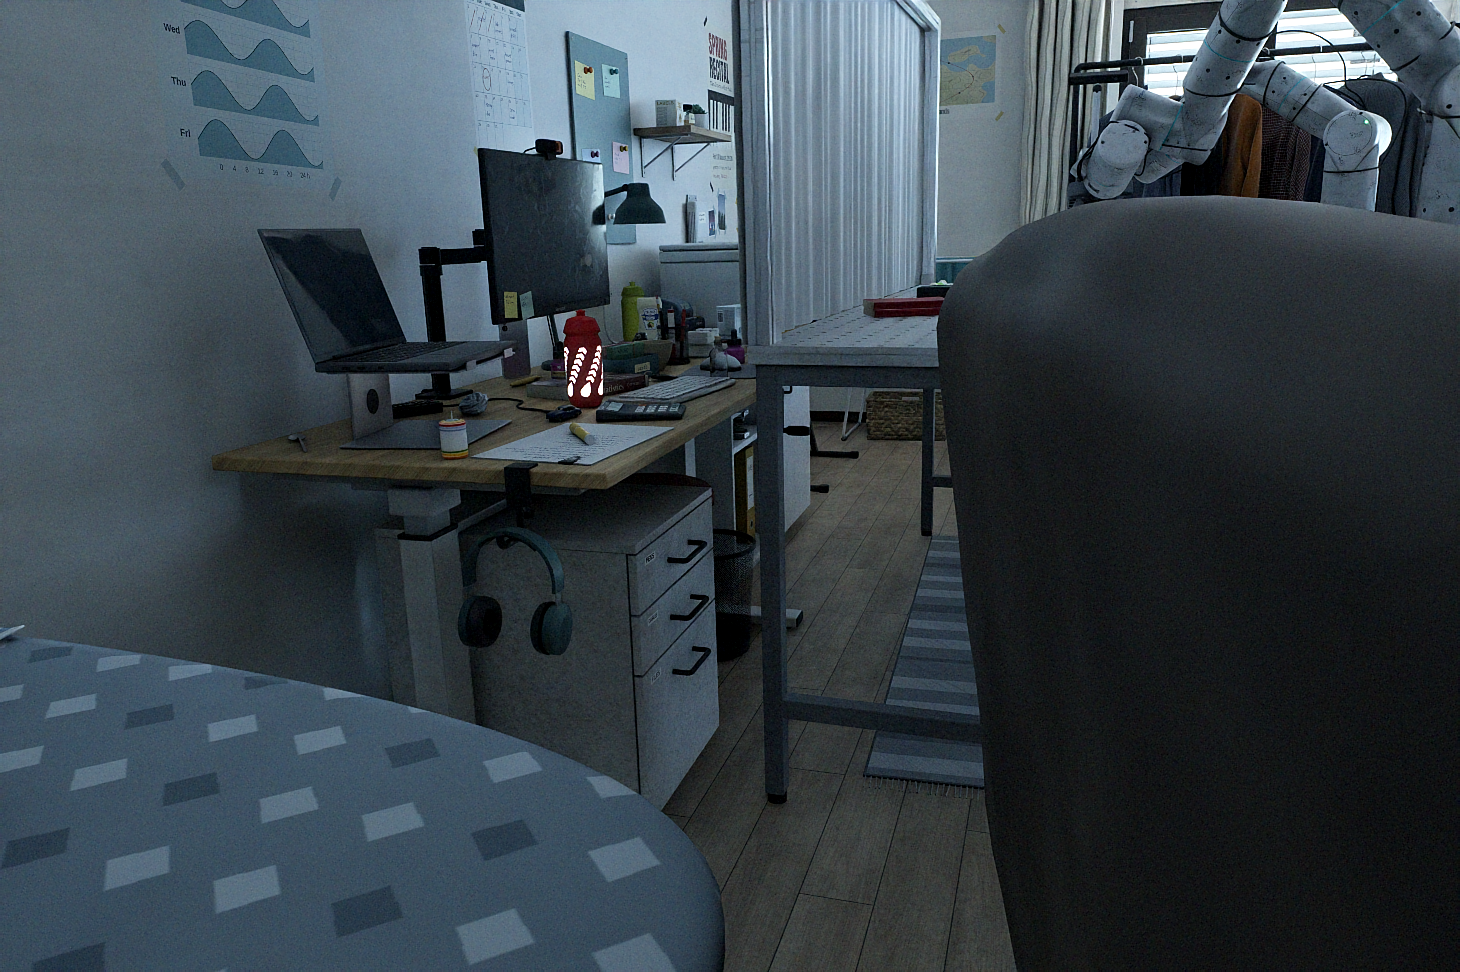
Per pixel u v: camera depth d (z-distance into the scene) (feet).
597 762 5.968
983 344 1.335
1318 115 8.765
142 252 5.212
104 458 5.055
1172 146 6.998
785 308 6.643
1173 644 0.700
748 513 11.102
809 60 6.821
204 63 5.525
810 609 9.849
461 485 5.349
